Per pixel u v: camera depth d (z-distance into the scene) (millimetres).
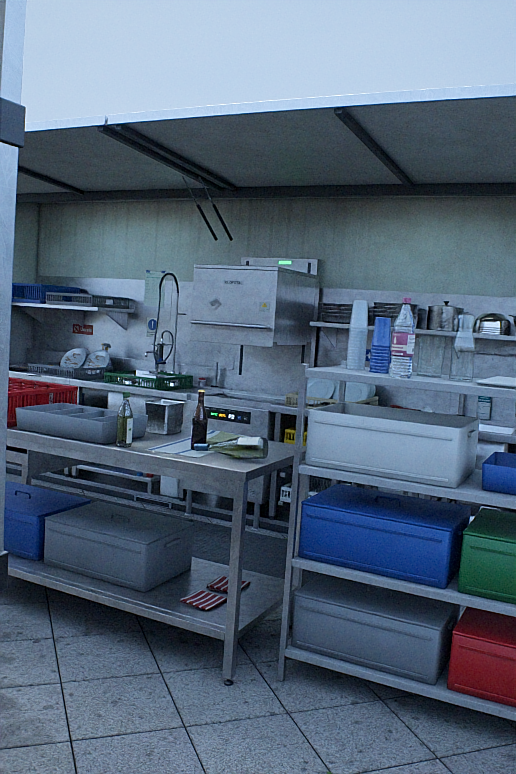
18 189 5560
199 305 5019
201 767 2292
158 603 3050
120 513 3555
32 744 2344
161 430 3407
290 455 3112
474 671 2572
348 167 4093
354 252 5330
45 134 3998
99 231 6382
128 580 3189
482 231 4908
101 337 6425
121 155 4303
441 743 2508
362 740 2502
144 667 2924
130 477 5464
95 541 3258
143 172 4671
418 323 5138
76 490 5669
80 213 6470
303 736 2506
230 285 4901
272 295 4763
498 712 2505
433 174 4053
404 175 4088
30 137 4084
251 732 2510
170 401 3546
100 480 5723
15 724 2447
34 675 2791
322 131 3508
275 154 3981
